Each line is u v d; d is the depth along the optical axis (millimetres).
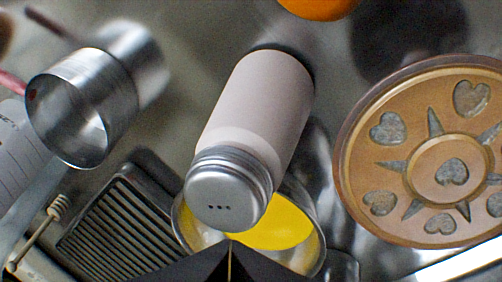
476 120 129
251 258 81
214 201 152
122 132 262
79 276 510
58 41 264
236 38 227
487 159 138
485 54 188
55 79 269
